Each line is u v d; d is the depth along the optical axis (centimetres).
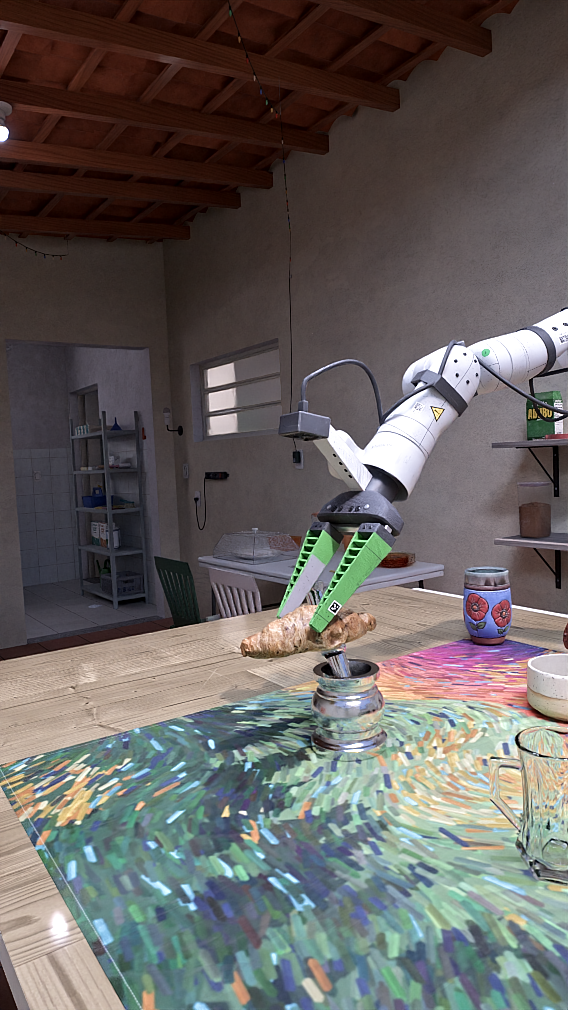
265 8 253.6
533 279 277.4
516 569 295.0
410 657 112.8
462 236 304.7
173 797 68.8
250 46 284.9
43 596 676.0
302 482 416.6
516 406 288.8
